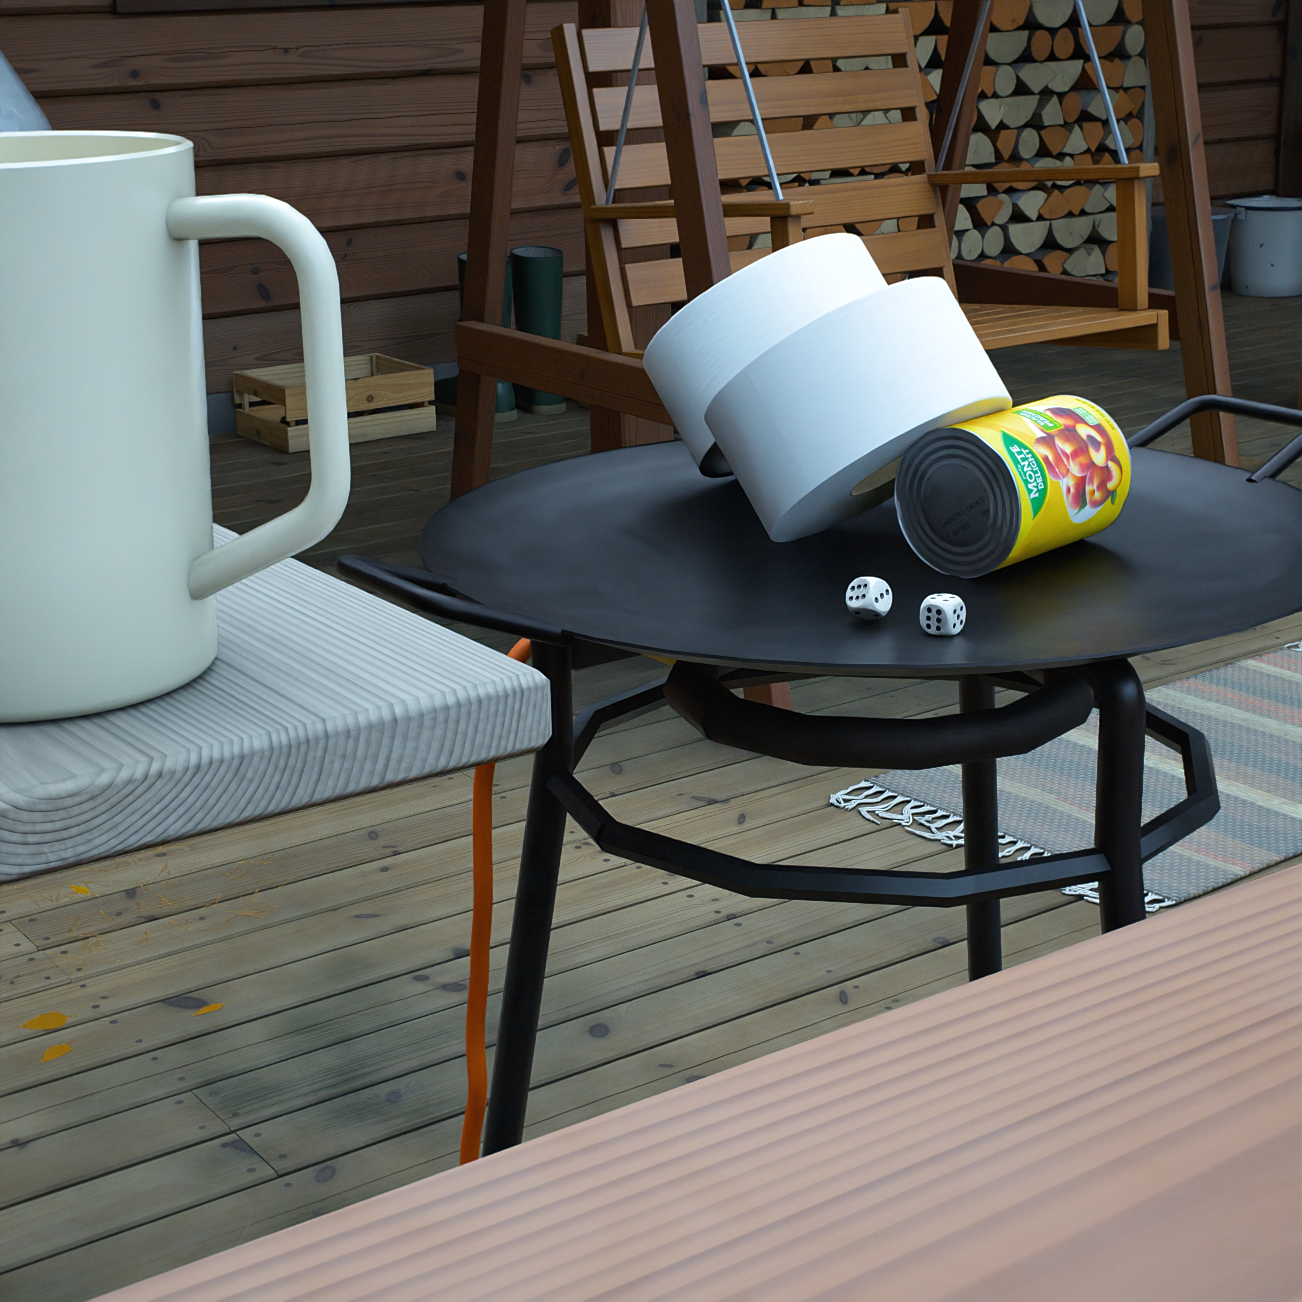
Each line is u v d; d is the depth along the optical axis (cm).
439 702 61.7
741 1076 30.6
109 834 56.7
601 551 118.3
